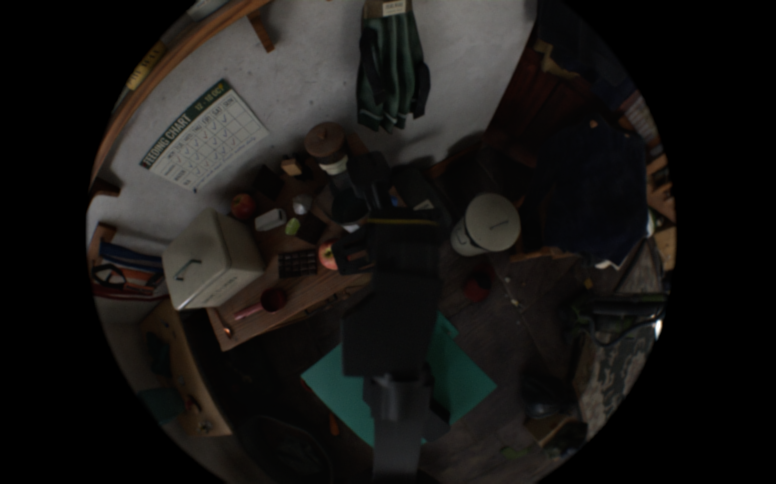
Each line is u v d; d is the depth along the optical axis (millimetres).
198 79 264
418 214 206
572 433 651
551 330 1143
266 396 1206
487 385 497
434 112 801
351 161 244
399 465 122
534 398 854
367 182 227
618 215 508
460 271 1310
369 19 301
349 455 1055
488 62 630
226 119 385
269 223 588
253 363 1207
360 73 429
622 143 477
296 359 1264
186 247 427
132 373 518
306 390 1207
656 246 1098
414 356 131
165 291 767
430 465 984
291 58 352
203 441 659
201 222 438
